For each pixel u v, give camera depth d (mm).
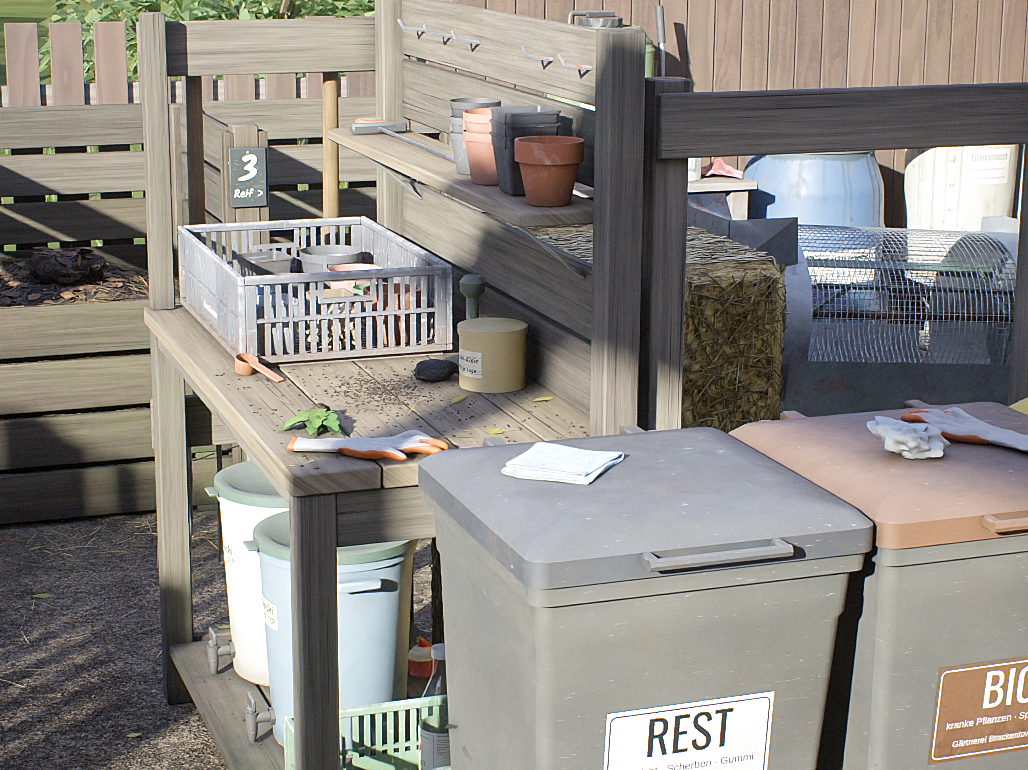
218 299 3815
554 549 2515
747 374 3721
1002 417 3087
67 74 6302
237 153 5458
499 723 2773
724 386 3707
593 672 2601
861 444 2931
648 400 3248
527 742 2664
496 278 3726
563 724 2612
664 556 2553
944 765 2849
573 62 3282
